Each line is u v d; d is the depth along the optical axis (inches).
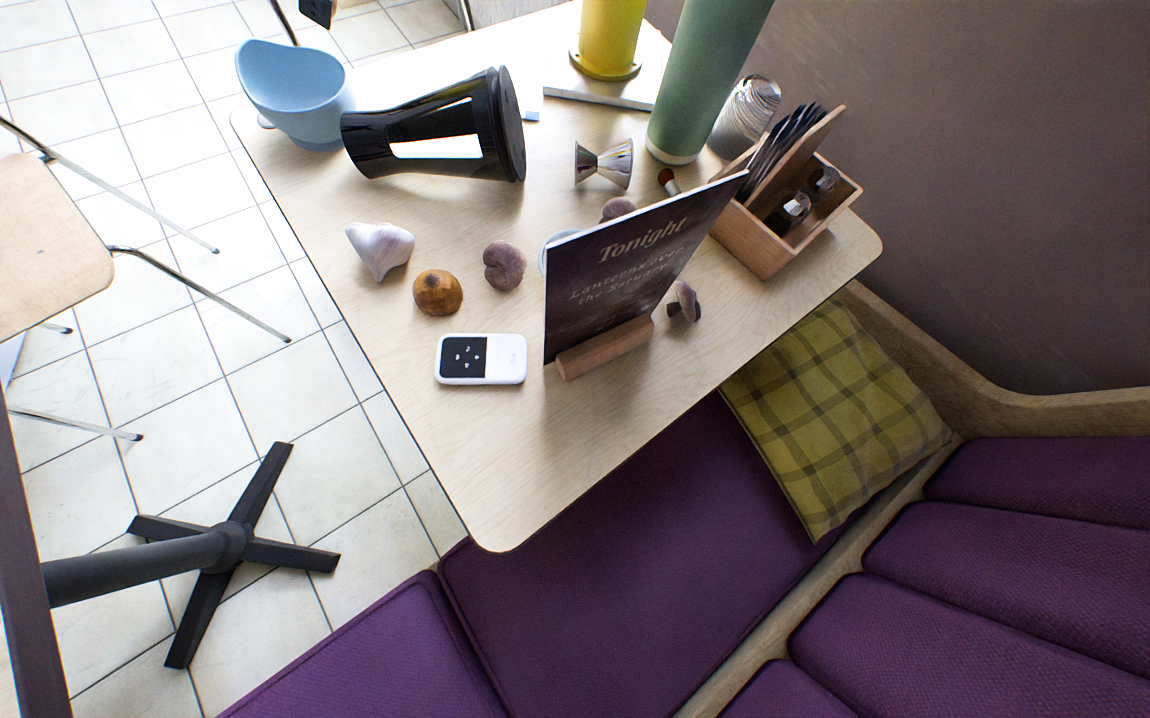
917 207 26.06
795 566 24.26
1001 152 21.41
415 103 15.30
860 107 25.82
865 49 24.03
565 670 20.80
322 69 17.80
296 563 34.56
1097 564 15.95
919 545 21.49
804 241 16.09
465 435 14.01
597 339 14.56
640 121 21.12
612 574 22.90
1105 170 18.77
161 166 49.74
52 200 27.59
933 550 20.73
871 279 31.29
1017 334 25.08
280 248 47.44
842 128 27.37
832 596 22.12
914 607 18.52
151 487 36.80
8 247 26.04
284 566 34.30
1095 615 14.32
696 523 24.64
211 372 41.22
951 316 27.79
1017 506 20.74
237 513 34.91
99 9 58.46
